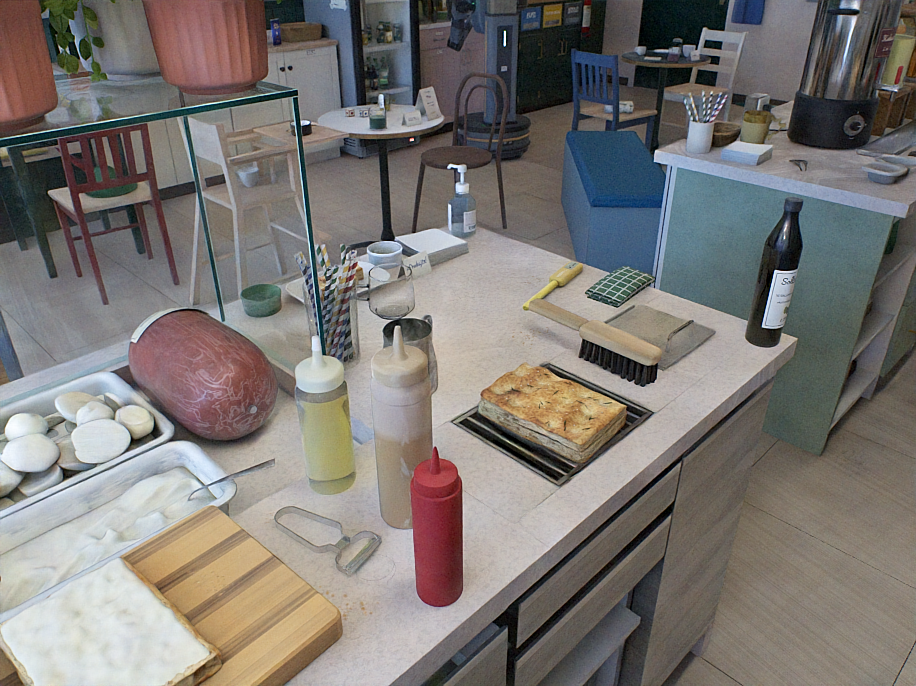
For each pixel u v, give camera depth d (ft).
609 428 3.529
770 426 8.364
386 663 2.483
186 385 3.522
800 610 6.257
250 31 2.973
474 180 16.843
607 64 15.155
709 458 4.239
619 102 16.286
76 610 2.434
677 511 4.159
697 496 4.328
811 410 7.931
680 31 24.529
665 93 18.589
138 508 3.213
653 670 4.986
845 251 7.079
